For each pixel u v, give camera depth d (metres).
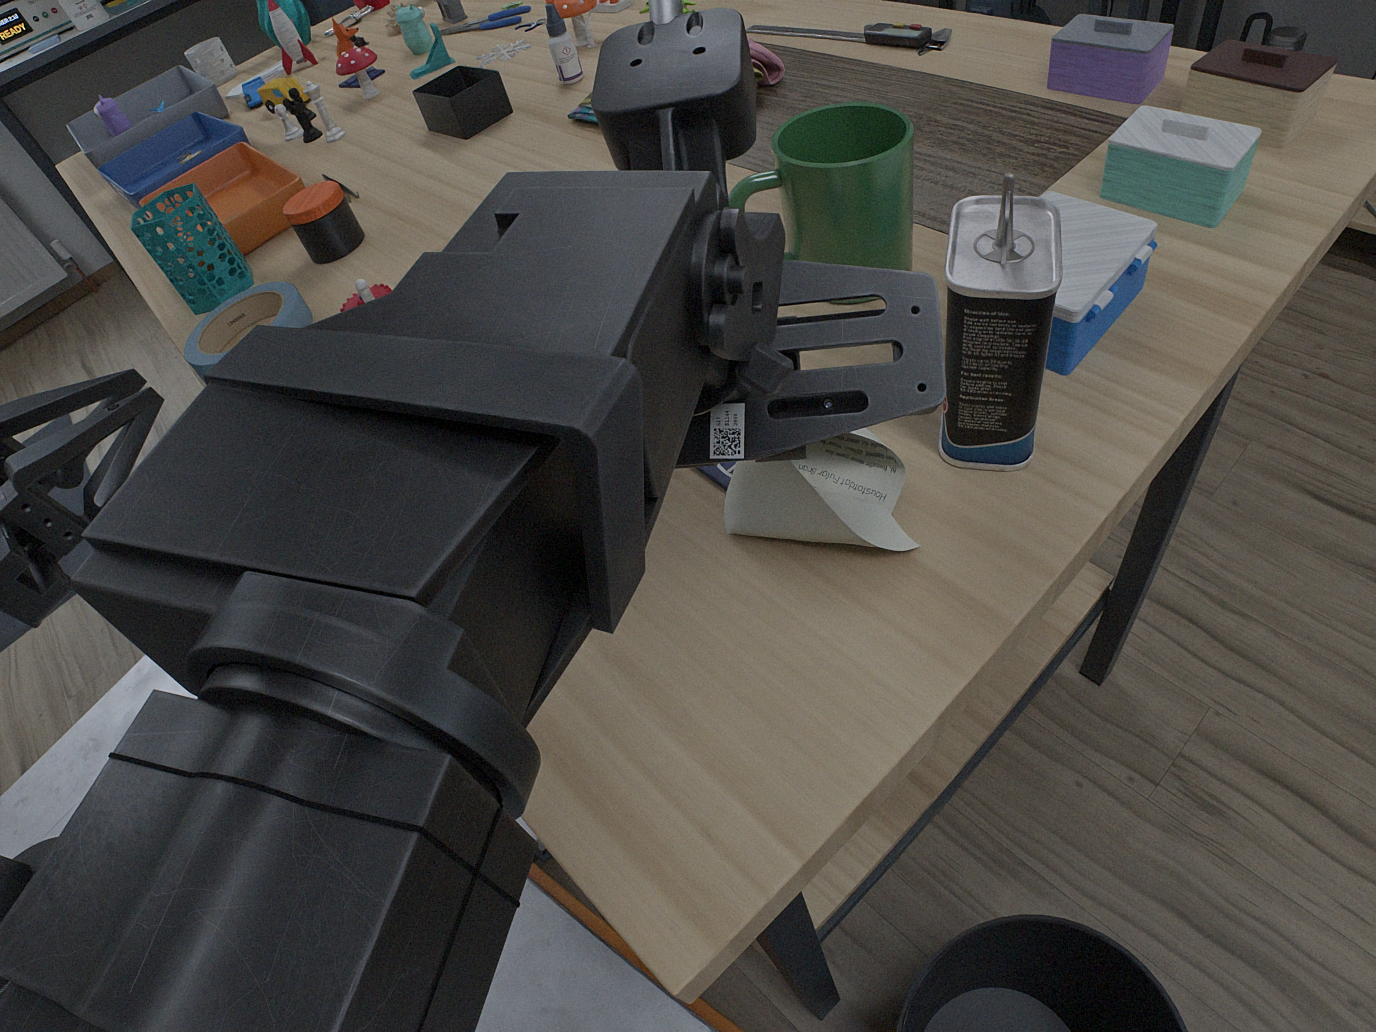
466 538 0.091
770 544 0.386
